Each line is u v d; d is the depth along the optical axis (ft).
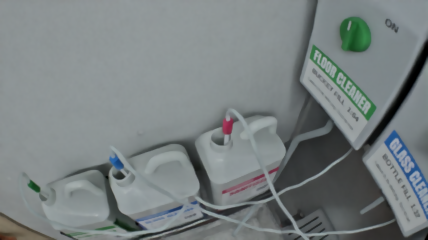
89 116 1.089
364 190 1.362
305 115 1.978
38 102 0.865
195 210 1.433
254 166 1.262
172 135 1.492
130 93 1.103
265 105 1.658
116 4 0.741
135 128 1.304
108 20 0.776
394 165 0.713
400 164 0.674
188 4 0.872
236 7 0.967
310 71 1.173
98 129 1.183
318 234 1.233
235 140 1.272
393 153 0.714
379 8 0.575
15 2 0.479
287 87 1.601
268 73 1.404
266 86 1.495
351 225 1.562
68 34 0.728
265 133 1.363
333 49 0.935
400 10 0.495
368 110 0.829
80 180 1.038
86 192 1.120
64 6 0.632
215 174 1.223
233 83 1.351
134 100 1.148
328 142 1.729
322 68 1.065
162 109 1.280
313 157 2.018
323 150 1.829
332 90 1.044
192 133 1.562
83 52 0.824
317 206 2.129
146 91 1.138
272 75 1.434
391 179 0.737
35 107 0.873
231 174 1.227
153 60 1.019
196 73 1.184
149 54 0.985
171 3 0.839
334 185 1.762
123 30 0.841
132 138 1.358
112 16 0.772
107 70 0.947
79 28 0.736
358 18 0.686
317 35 1.007
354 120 0.940
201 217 1.646
